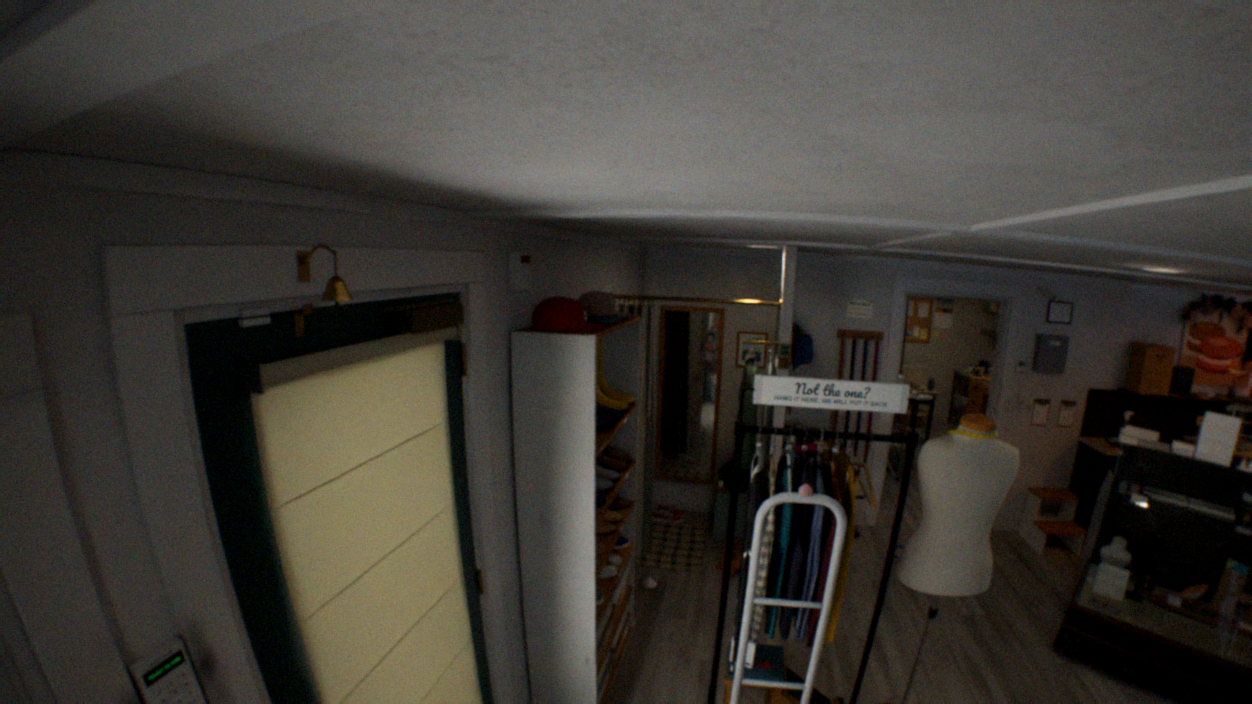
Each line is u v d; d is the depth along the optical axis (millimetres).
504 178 875
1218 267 1280
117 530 532
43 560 421
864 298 3815
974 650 2486
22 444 406
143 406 564
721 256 3989
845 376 3948
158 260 573
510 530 1895
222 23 210
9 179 371
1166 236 858
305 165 666
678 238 2519
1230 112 258
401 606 1197
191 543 635
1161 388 3194
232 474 736
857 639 2693
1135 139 361
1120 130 349
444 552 1411
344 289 841
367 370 1074
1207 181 430
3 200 378
